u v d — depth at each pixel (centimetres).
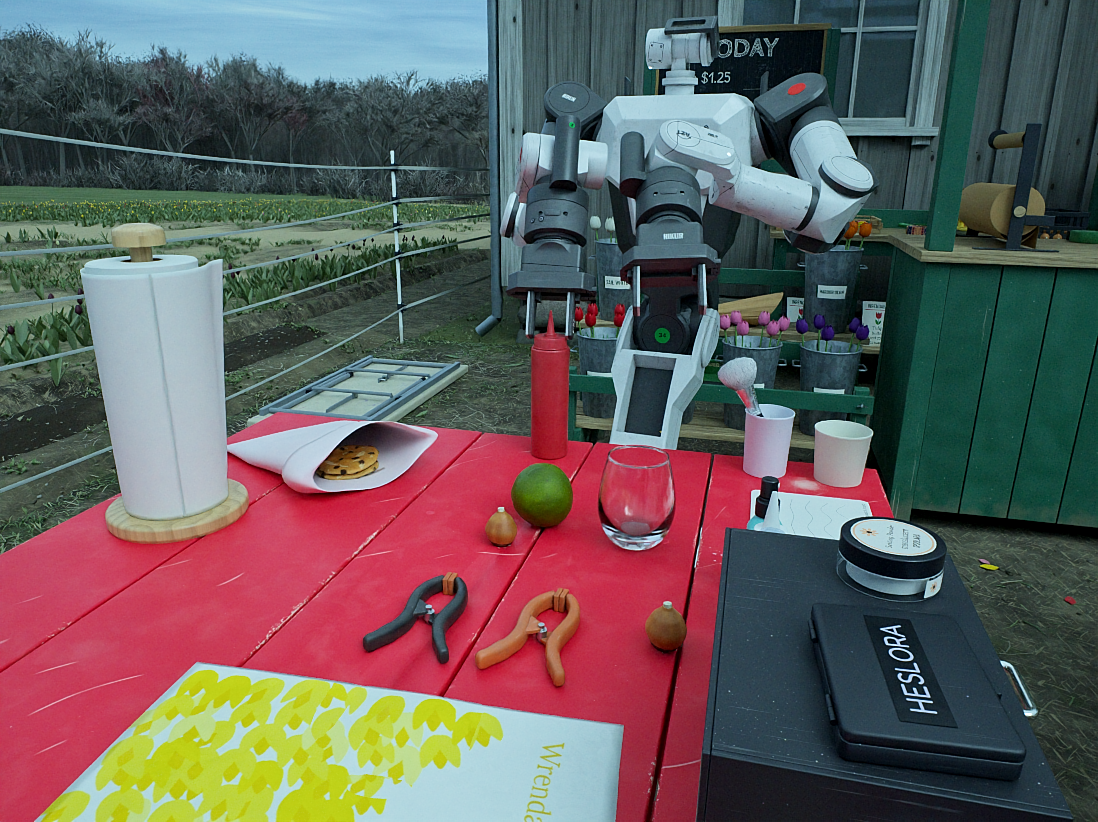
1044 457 235.7
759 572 49.7
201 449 85.5
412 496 96.2
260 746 54.5
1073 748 156.2
